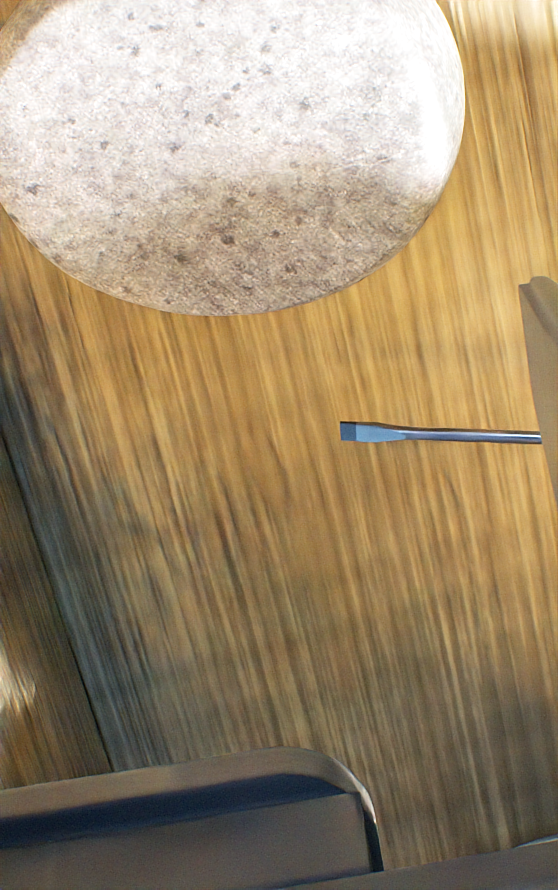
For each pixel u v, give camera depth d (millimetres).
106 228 326
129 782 102
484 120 338
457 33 331
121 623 408
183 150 316
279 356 369
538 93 334
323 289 326
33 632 391
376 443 376
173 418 380
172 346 372
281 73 307
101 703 421
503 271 353
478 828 423
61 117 316
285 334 367
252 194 318
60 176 322
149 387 377
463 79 323
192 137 314
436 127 309
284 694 412
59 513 396
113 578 403
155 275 329
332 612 399
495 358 363
